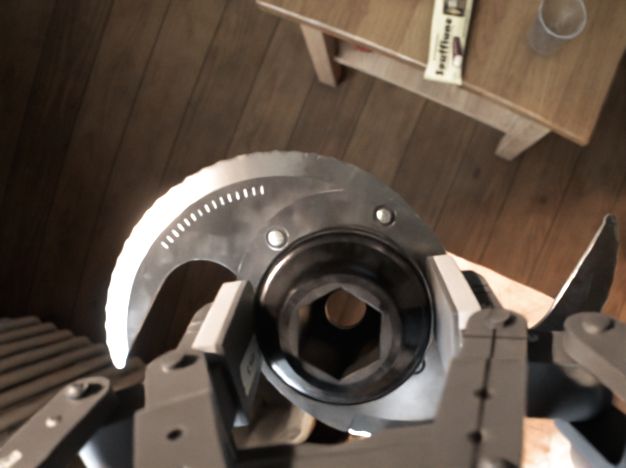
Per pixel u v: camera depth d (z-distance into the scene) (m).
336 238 0.119
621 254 1.271
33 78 1.069
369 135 1.166
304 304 0.109
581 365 0.091
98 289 1.202
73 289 1.196
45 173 1.124
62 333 1.006
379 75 1.002
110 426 0.086
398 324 0.113
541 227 1.243
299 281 0.115
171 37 1.075
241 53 1.098
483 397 0.068
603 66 0.747
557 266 1.268
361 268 0.116
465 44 0.728
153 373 0.090
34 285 1.185
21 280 1.179
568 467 0.496
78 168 1.129
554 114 0.762
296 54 1.108
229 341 0.105
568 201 1.232
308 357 0.117
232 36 1.086
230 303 0.115
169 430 0.067
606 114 1.186
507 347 0.088
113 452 0.088
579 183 1.223
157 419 0.069
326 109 1.144
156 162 1.142
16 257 1.165
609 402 0.097
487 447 0.060
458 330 0.105
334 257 0.117
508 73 0.743
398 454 0.069
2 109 1.079
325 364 0.120
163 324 1.235
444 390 0.070
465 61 0.735
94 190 1.145
